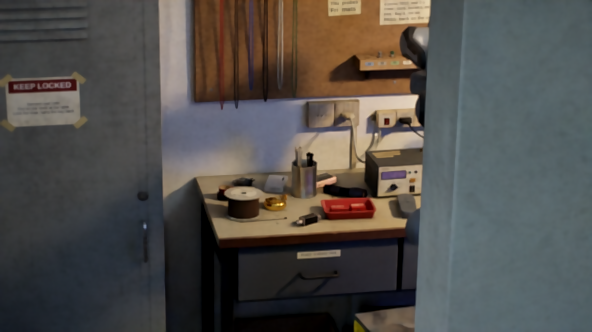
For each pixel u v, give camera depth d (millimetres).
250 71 4471
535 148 1446
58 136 3963
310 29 4462
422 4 4504
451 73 1432
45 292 4119
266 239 4109
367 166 4491
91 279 4133
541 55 1411
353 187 4395
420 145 4694
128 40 3907
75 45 3883
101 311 4174
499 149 1438
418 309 1605
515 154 1444
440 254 1506
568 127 1445
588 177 1469
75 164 4002
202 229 4580
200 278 4707
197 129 4523
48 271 4098
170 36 4400
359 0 4459
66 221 4056
